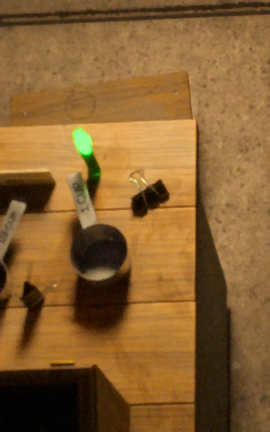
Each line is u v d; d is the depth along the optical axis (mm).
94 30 2817
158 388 1563
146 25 2815
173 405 1552
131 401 1557
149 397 1558
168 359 1580
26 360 1590
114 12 2837
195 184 1695
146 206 1674
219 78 2739
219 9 2824
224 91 2723
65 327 1608
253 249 2543
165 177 1701
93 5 2849
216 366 2120
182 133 1732
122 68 2765
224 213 2585
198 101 2714
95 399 1332
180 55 2771
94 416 1330
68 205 1690
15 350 1597
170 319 1605
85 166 1716
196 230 1676
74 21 2837
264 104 2701
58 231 1672
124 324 1605
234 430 2370
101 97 2451
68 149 1730
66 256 1654
